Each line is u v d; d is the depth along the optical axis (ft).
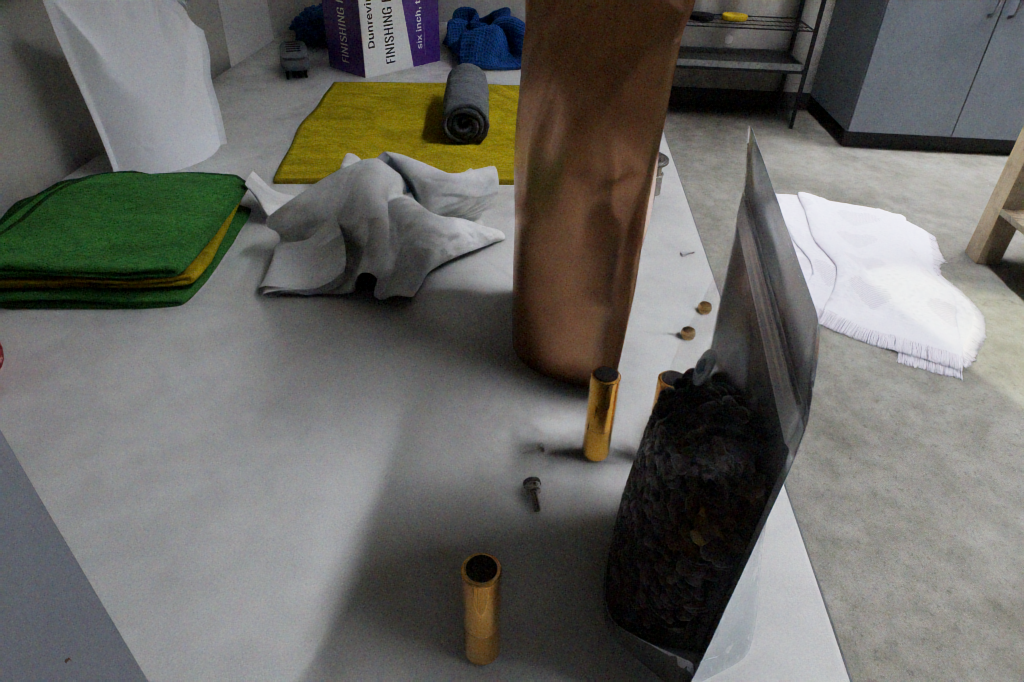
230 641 1.091
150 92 2.490
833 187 10.032
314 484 1.364
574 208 1.341
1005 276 8.019
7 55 2.254
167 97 2.537
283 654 1.077
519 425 1.520
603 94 1.199
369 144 2.869
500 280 2.023
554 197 1.376
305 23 4.152
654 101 1.123
